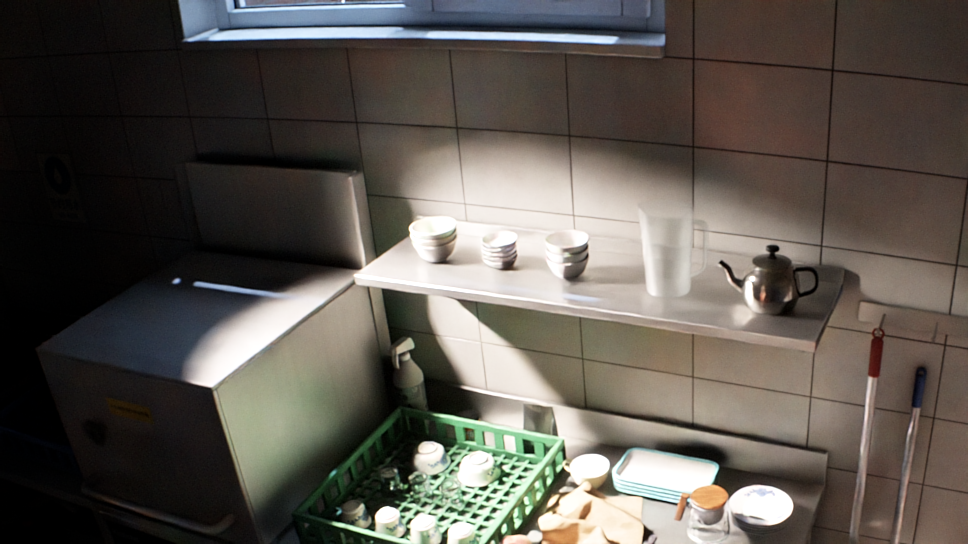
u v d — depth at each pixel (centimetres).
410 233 251.4
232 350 213.5
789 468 251.7
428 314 264.0
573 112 219.0
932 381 227.2
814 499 246.7
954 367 223.4
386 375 266.6
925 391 229.2
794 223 217.1
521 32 217.3
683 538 234.2
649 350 247.6
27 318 326.1
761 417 247.8
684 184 220.3
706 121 210.5
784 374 239.0
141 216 280.2
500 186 235.4
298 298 235.3
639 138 217.6
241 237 260.4
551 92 217.9
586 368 256.9
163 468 222.7
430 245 225.7
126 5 239.8
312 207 246.8
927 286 215.0
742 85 203.7
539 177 230.8
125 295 240.0
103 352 214.0
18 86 268.7
